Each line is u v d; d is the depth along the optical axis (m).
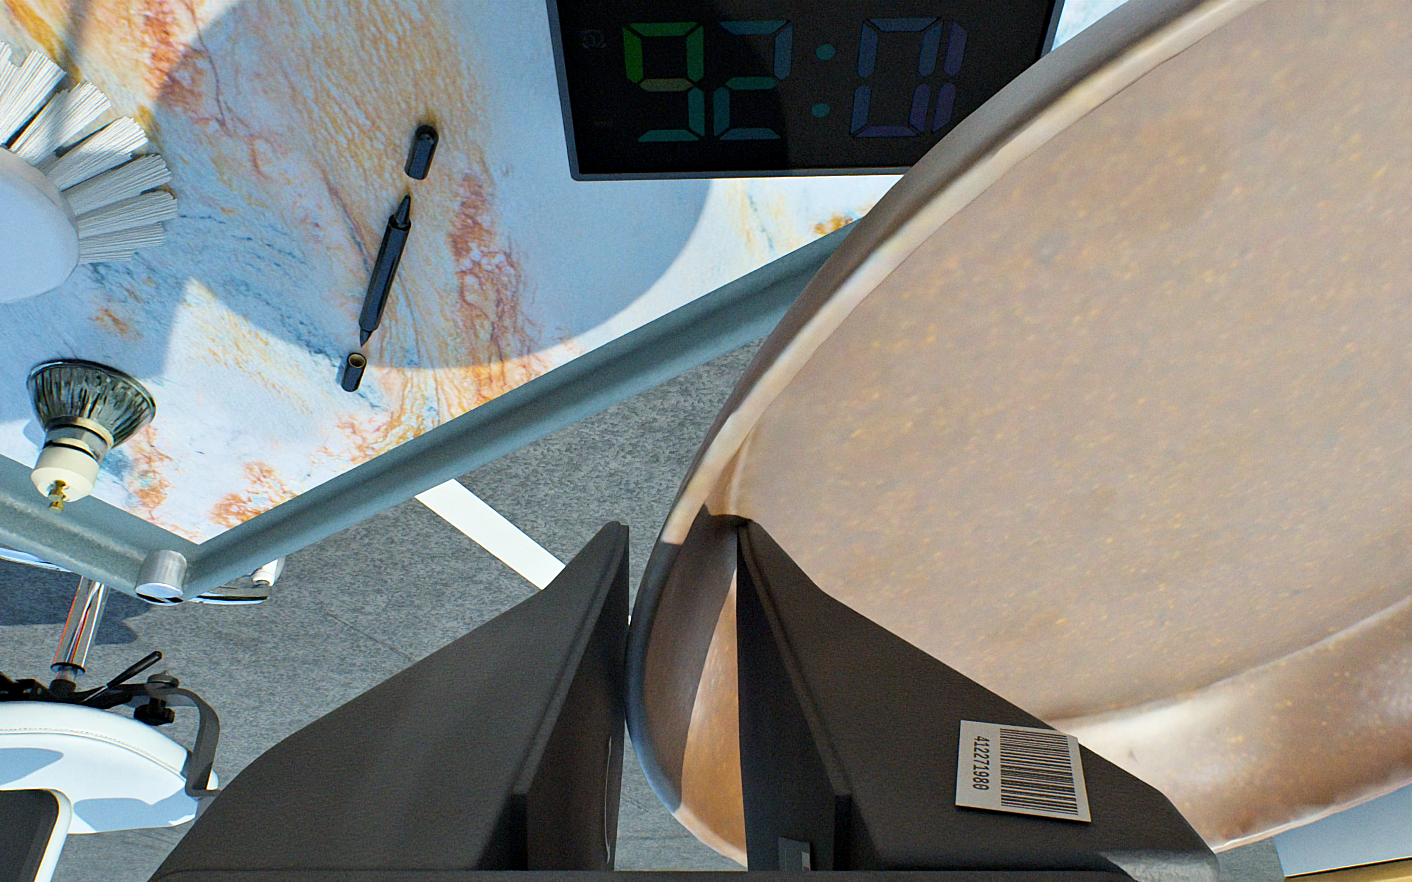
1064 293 0.127
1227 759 0.207
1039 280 0.125
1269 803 0.205
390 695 0.089
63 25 0.346
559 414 0.484
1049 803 0.073
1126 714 0.206
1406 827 1.443
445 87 0.366
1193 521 0.166
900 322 0.124
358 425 0.515
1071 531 0.162
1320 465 0.163
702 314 0.455
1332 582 0.189
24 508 0.566
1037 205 0.117
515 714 0.086
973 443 0.143
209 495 0.560
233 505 0.568
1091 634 0.184
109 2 0.339
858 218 0.415
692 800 0.149
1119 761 0.206
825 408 0.132
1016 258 0.122
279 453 0.532
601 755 0.114
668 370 0.458
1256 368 0.144
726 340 0.445
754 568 0.125
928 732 0.084
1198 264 0.128
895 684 0.092
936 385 0.133
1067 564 0.168
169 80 0.362
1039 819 0.072
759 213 0.413
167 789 1.796
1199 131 0.114
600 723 0.112
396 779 0.076
